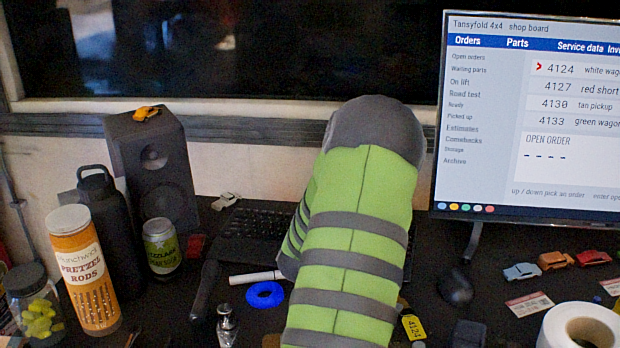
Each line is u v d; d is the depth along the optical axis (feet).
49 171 5.741
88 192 2.755
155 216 3.589
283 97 5.035
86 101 5.236
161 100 5.120
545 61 2.866
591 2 14.107
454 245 3.553
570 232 3.618
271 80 17.278
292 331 1.442
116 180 3.266
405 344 2.777
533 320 2.873
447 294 3.029
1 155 5.632
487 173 3.289
